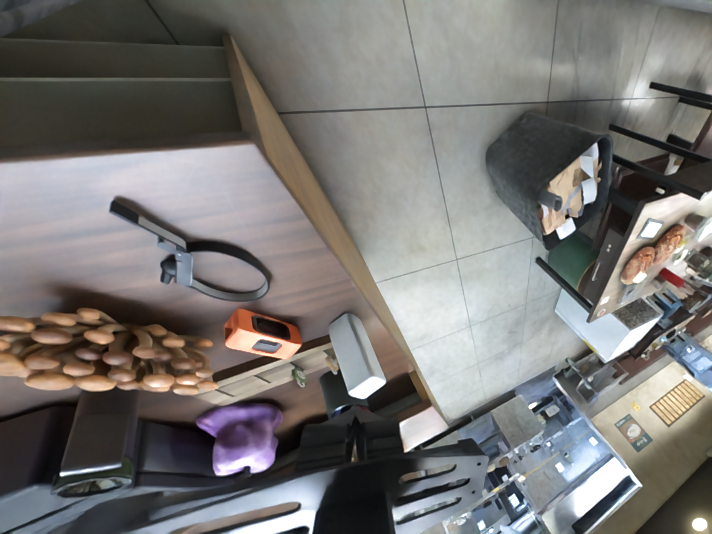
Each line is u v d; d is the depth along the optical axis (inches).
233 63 16.26
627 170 40.06
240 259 9.58
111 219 7.71
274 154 10.61
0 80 12.15
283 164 11.55
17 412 9.89
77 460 8.62
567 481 201.08
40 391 9.79
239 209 9.04
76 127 13.96
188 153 7.57
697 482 126.93
